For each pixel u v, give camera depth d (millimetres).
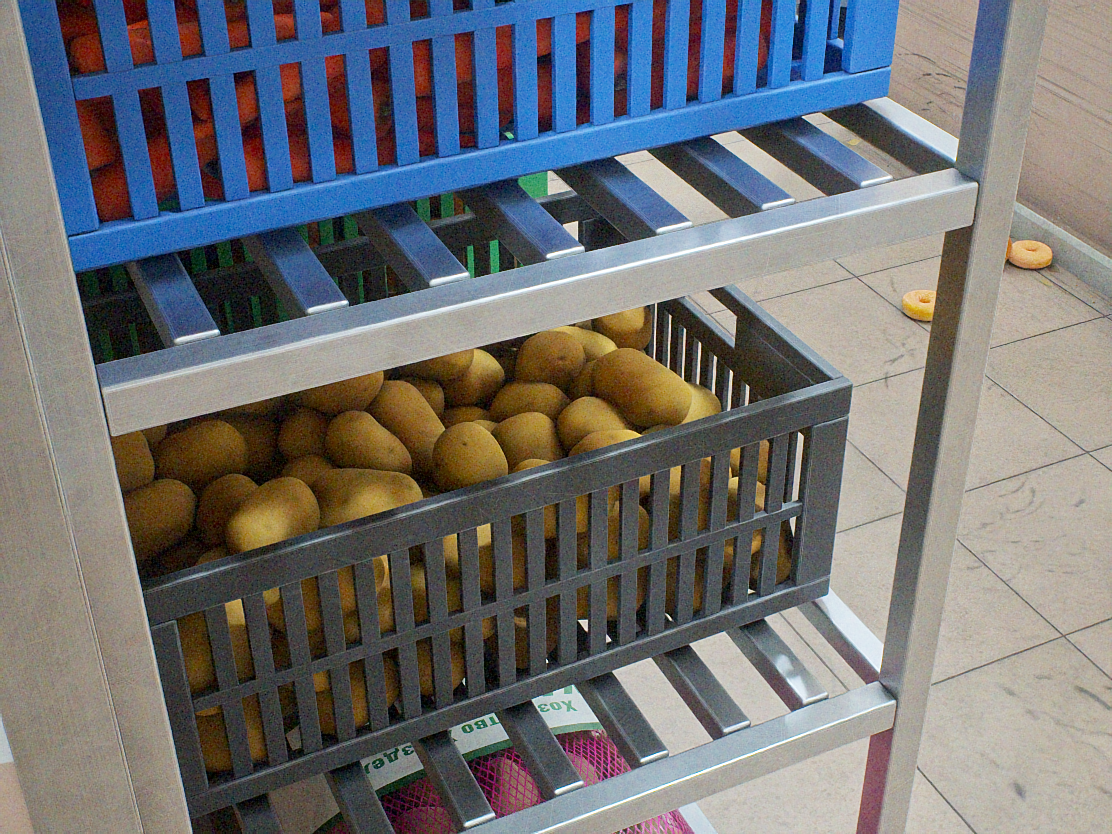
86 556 798
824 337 2794
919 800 1878
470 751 1471
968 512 2356
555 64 905
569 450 1223
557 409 1272
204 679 1045
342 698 1090
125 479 1157
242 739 1067
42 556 632
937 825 1845
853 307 2884
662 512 1139
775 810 1868
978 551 2277
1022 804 1871
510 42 897
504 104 931
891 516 2350
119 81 794
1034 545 2288
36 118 672
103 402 760
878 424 2559
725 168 957
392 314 813
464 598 1093
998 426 2550
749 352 1270
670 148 1003
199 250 1475
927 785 1898
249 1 804
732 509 1207
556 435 1234
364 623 1063
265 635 1029
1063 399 2615
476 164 912
